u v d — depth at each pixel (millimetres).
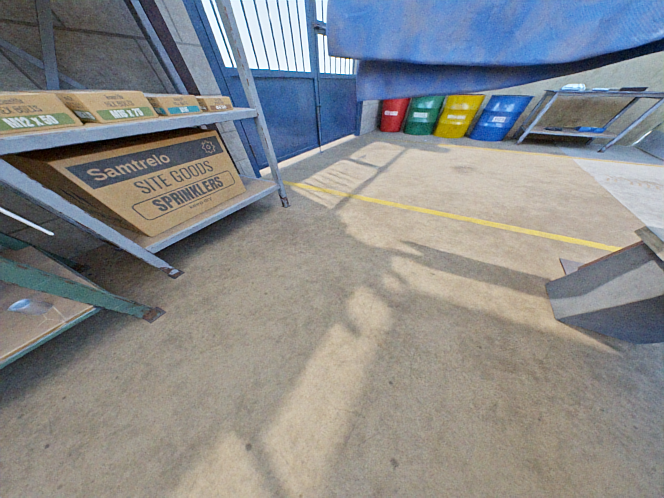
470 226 1053
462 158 1991
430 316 648
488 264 834
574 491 371
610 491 372
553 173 1671
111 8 666
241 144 1297
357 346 573
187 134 673
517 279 771
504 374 520
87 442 419
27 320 450
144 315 601
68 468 391
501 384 503
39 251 633
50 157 467
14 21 547
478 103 2367
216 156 778
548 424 444
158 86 846
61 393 485
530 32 394
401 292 721
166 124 541
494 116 2349
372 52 501
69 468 391
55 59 579
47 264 587
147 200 634
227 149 1113
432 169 1737
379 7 437
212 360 543
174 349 565
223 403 471
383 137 2730
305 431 434
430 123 2718
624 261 529
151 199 643
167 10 773
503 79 485
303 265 825
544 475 386
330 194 1345
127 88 774
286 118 1568
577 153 2147
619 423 446
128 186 579
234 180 897
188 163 698
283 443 419
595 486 376
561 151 2207
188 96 602
